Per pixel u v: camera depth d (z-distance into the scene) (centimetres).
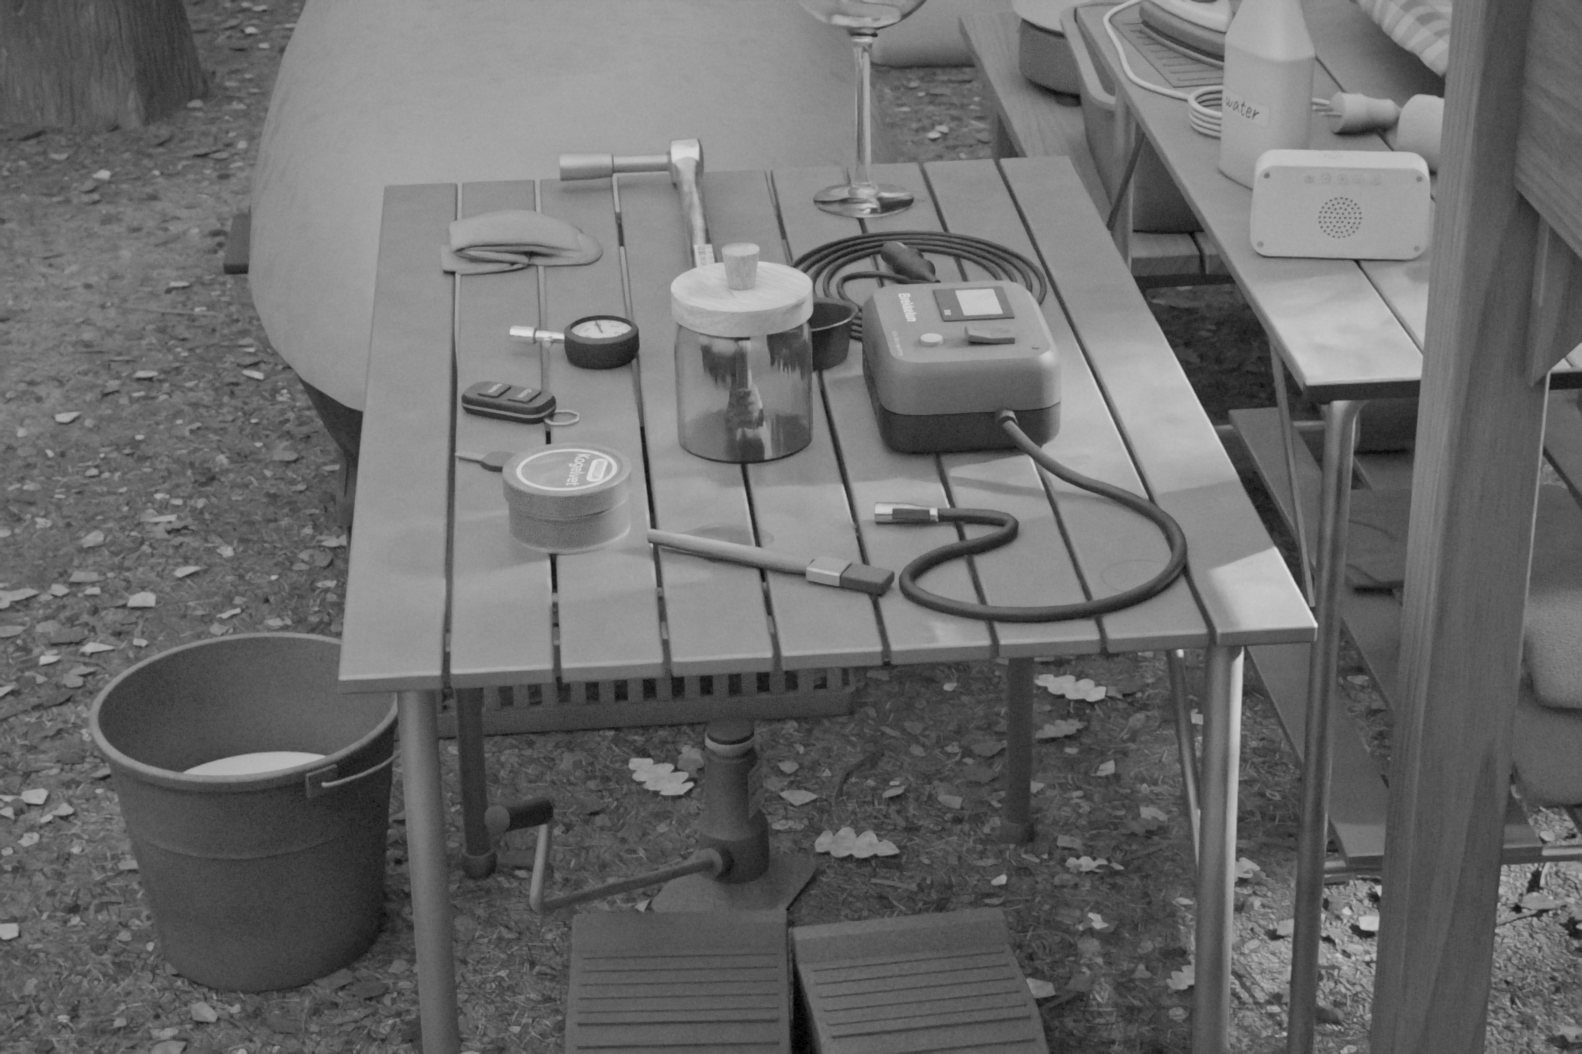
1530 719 259.3
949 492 216.8
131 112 518.1
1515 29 200.9
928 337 221.4
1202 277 346.3
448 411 230.2
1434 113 265.7
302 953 284.2
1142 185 339.0
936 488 216.2
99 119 518.3
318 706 297.2
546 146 305.4
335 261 304.9
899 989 266.2
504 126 309.9
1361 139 277.0
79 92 516.3
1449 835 227.6
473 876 302.5
